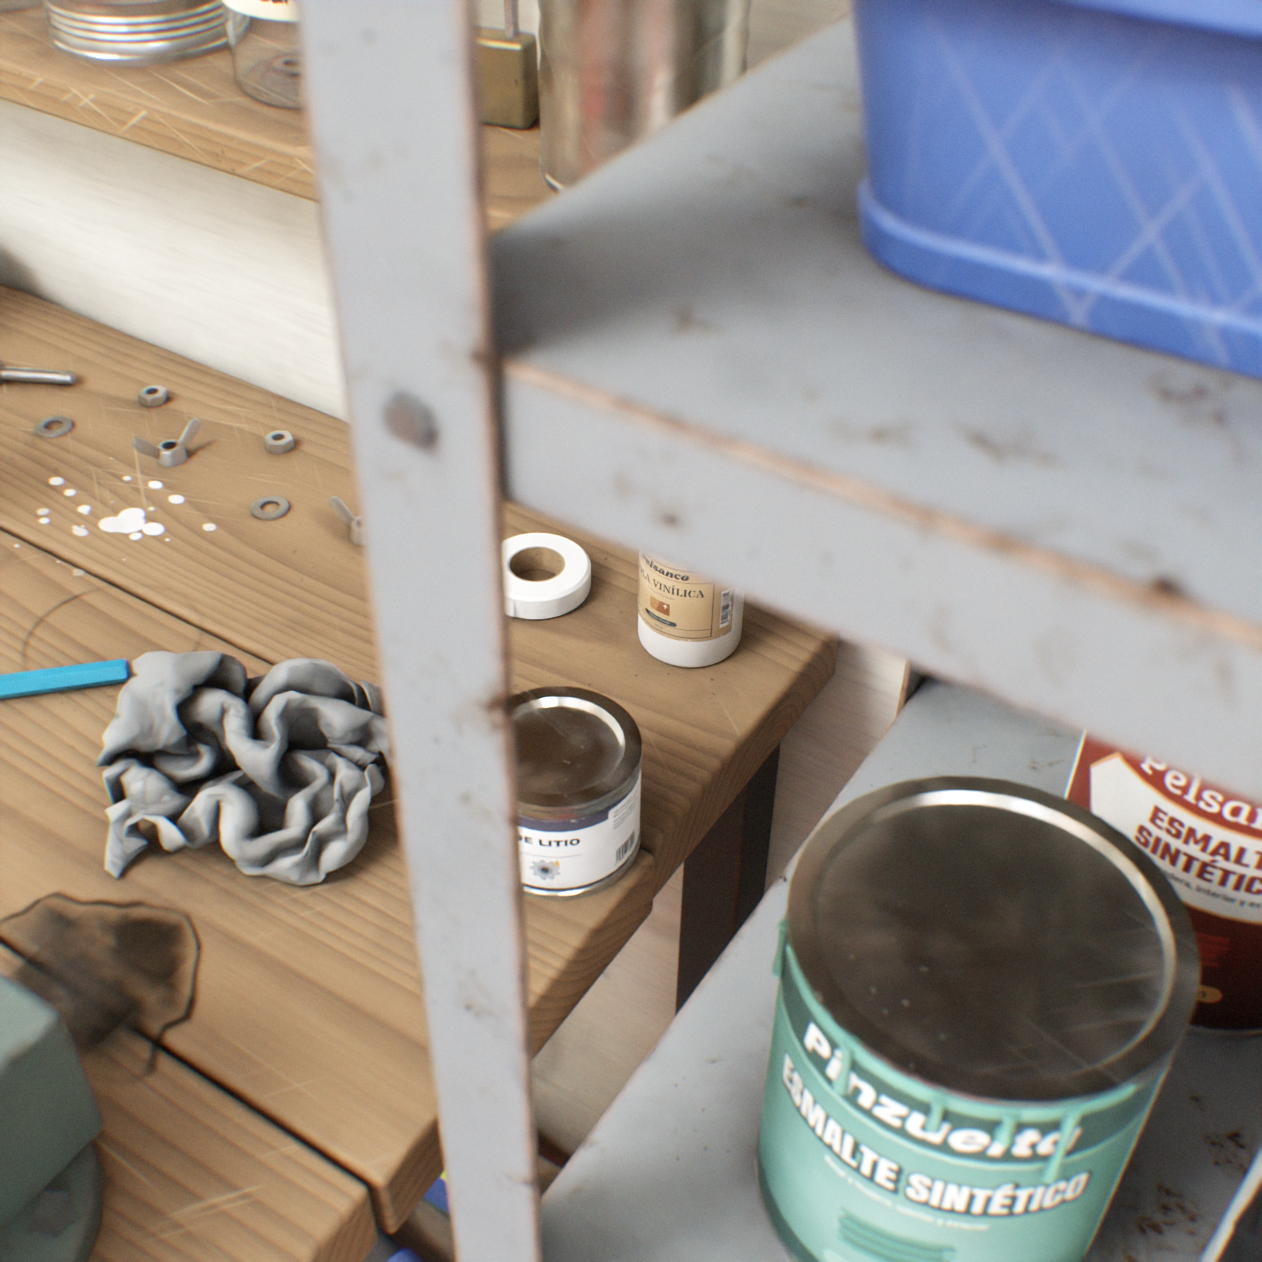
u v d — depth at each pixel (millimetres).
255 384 890
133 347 894
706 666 688
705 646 678
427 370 241
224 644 695
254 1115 514
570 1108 1190
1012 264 242
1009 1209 406
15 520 765
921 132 236
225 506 776
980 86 225
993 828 443
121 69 627
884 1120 396
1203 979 523
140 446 790
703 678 682
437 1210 1160
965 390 231
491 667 276
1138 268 232
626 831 581
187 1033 538
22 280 965
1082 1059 384
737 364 236
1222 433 223
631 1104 519
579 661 690
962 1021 393
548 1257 478
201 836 583
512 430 243
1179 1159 506
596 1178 498
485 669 277
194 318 887
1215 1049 538
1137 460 217
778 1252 480
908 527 209
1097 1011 395
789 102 315
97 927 573
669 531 236
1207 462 217
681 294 252
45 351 889
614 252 263
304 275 812
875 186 254
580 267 259
